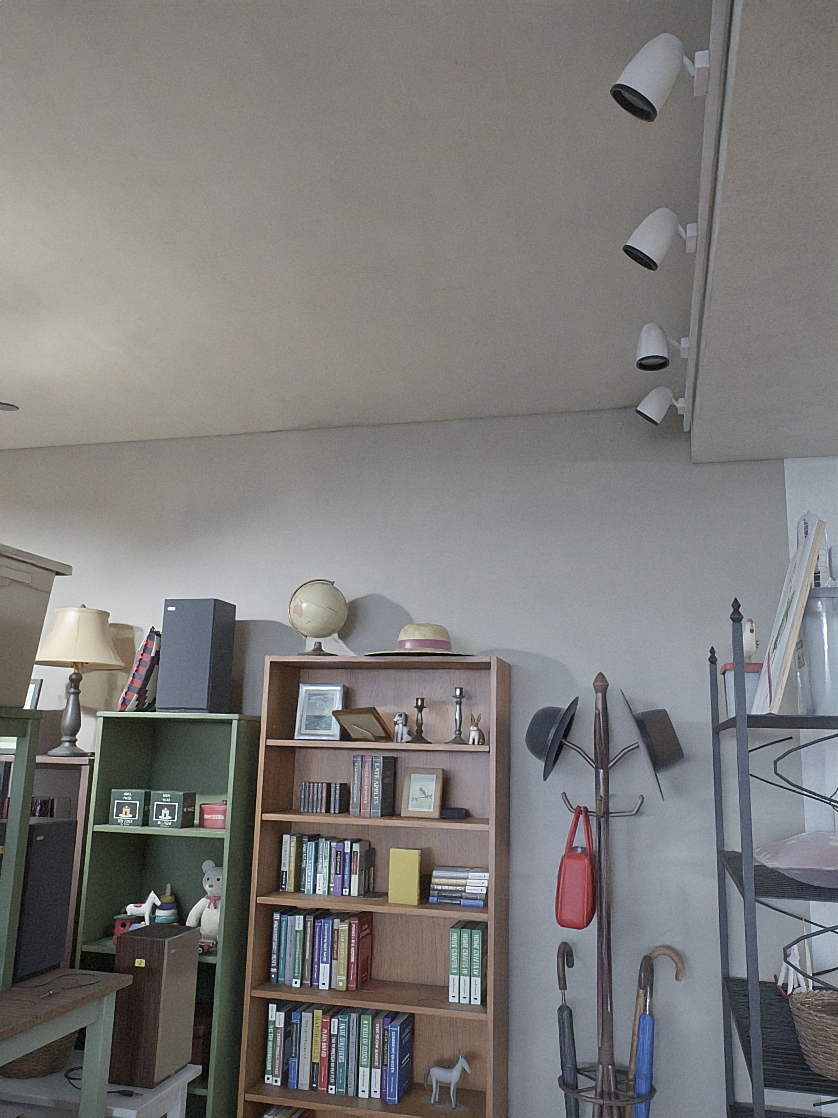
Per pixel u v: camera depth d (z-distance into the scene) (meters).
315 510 3.482
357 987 2.910
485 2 1.500
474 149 1.870
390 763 3.096
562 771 3.052
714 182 1.779
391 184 1.994
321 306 2.559
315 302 2.537
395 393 3.176
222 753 3.363
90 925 3.034
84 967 2.997
